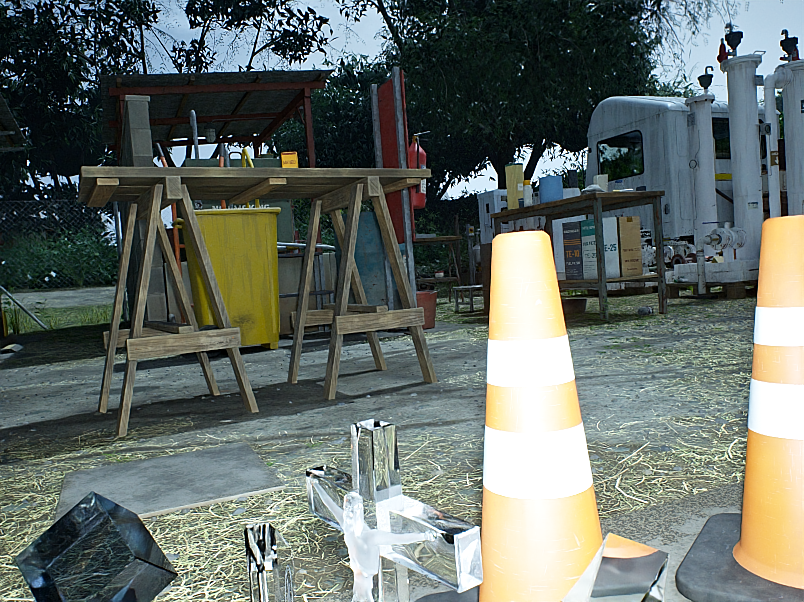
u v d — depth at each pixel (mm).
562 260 8722
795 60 6154
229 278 3972
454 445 1612
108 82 6762
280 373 3082
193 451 1715
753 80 5723
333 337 2381
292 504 1278
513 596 663
